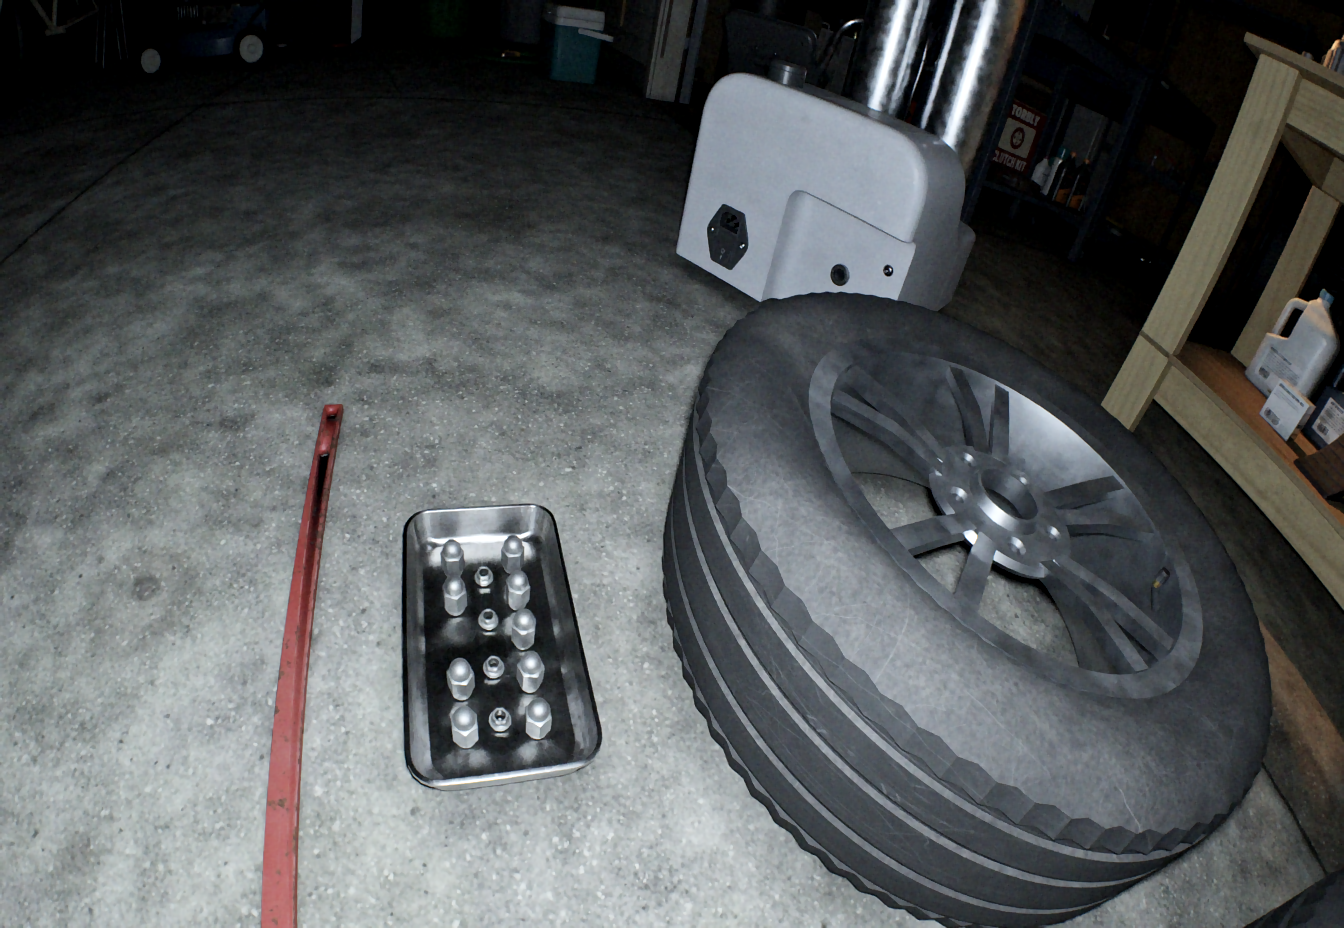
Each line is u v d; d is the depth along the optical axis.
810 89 0.940
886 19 1.048
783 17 2.250
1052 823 0.264
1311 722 0.558
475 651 0.481
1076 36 1.612
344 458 0.624
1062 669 0.337
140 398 0.623
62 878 0.269
